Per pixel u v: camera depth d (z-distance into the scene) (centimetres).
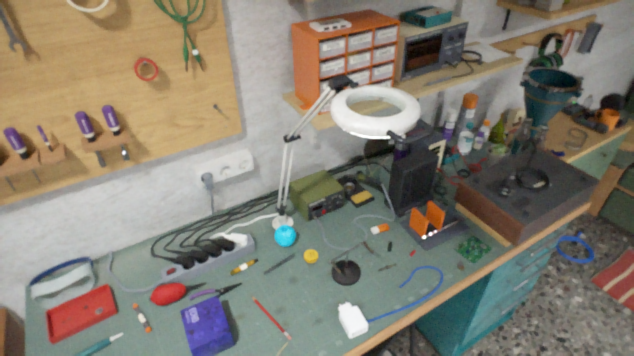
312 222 135.0
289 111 134.8
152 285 114.8
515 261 141.8
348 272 115.7
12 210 103.4
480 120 204.7
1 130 89.8
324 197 131.9
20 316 121.5
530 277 150.1
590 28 204.4
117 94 99.0
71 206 111.4
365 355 123.2
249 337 102.0
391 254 123.7
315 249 125.4
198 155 124.8
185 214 134.5
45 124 94.0
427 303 109.8
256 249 125.5
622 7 221.4
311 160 153.4
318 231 131.6
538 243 145.3
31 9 81.1
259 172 142.3
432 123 183.3
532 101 169.1
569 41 210.2
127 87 99.4
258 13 110.5
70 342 101.1
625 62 264.4
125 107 101.8
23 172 97.0
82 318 106.1
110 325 104.8
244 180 140.5
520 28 180.4
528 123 170.1
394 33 112.7
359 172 144.2
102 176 111.5
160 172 120.8
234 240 121.6
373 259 122.2
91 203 114.1
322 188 134.8
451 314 164.5
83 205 113.1
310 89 113.3
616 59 254.1
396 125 58.2
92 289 113.8
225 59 109.4
